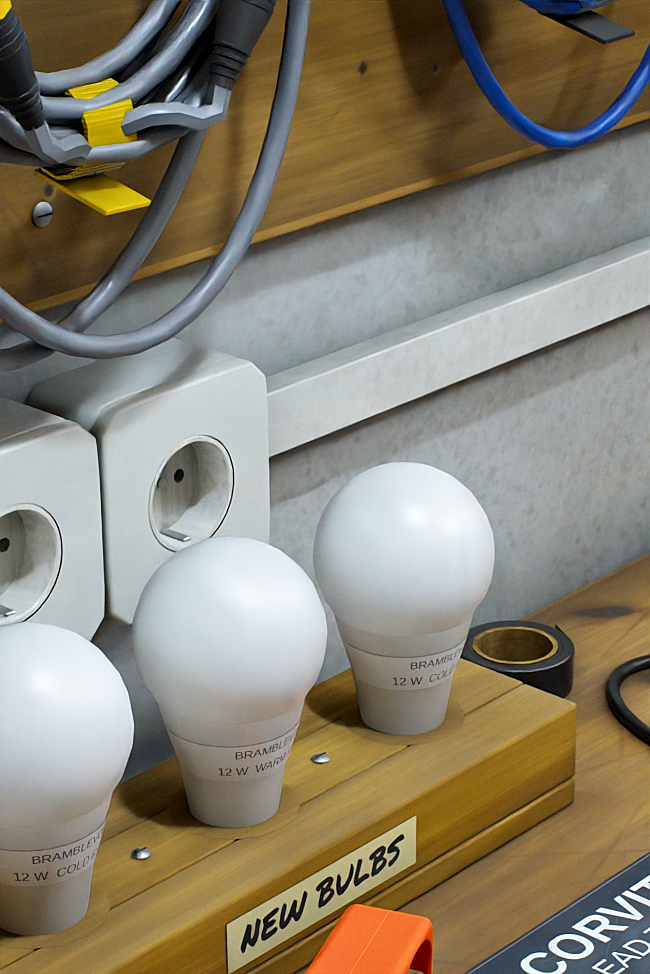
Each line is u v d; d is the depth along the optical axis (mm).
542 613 1163
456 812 935
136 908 842
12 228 845
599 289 1116
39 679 787
